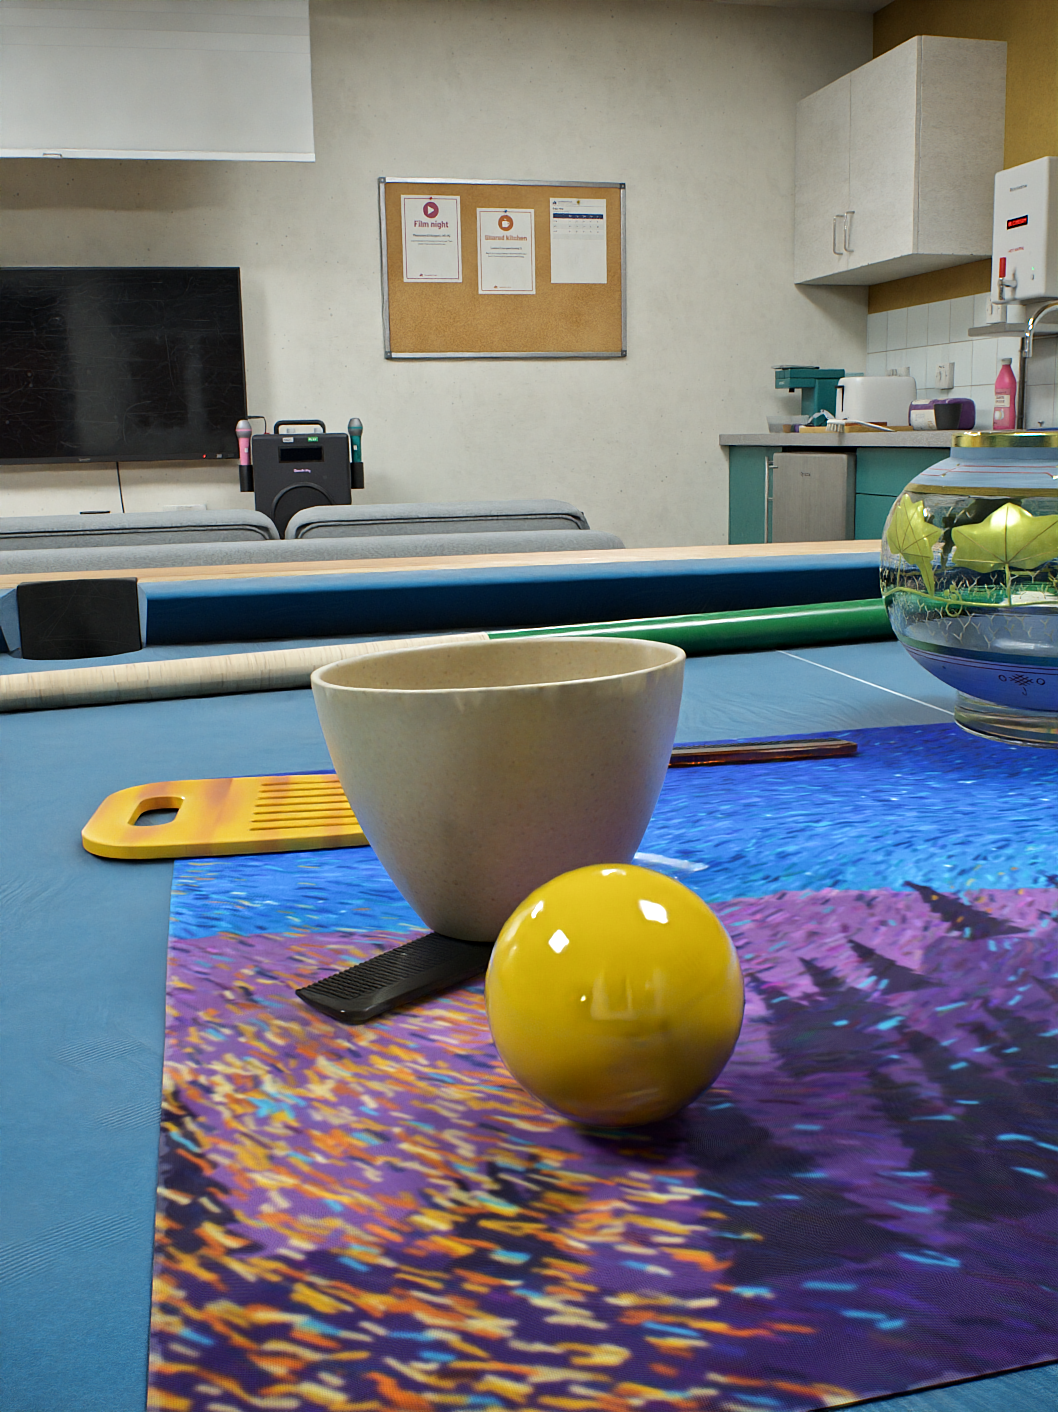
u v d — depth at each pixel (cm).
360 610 92.8
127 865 43.6
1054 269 390.9
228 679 72.1
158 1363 19.6
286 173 460.3
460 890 33.8
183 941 36.6
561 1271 21.7
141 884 41.7
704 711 66.1
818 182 483.3
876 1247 22.2
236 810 47.4
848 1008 31.5
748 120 494.6
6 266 444.8
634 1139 25.8
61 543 208.1
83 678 69.7
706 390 510.3
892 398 464.6
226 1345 20.0
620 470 508.2
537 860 33.2
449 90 467.7
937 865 41.7
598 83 479.3
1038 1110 26.5
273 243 463.6
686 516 517.8
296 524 217.9
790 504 455.9
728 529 522.2
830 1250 22.1
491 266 481.2
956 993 32.2
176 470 470.3
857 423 416.6
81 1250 22.6
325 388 477.1
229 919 38.3
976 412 450.8
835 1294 21.0
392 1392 19.0
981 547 53.0
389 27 459.1
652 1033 23.8
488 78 470.1
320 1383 19.2
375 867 42.7
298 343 472.0
